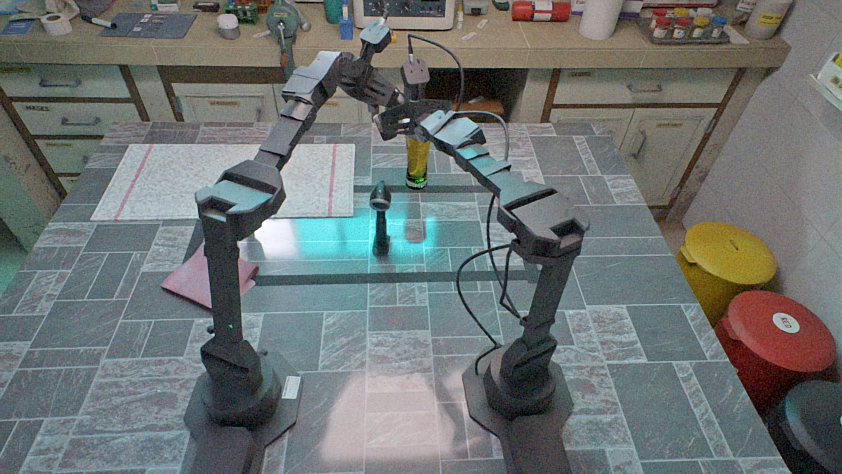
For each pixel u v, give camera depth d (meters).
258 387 0.919
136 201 1.351
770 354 1.491
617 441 0.961
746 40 1.799
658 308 1.179
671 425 0.987
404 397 1.004
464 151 0.860
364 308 1.147
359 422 0.967
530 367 0.924
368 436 0.949
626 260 1.278
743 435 0.980
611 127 2.034
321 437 0.945
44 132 1.897
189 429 0.947
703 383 1.052
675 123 2.039
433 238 1.305
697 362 1.085
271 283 1.186
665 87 1.920
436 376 1.038
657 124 2.037
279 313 1.129
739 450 0.960
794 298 1.791
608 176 1.507
